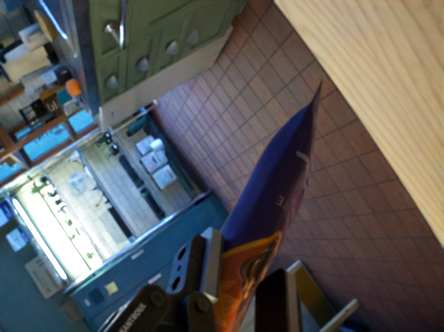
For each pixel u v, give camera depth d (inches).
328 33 11.50
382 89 10.95
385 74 10.53
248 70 85.82
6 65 57.10
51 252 162.78
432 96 9.58
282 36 69.00
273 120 89.22
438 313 74.66
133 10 43.00
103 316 145.60
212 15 60.85
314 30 11.94
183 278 5.95
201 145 143.25
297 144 7.45
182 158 175.72
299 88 73.83
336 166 78.07
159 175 170.16
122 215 161.63
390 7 9.15
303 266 123.33
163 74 76.61
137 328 4.64
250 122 99.59
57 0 45.50
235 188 138.43
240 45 82.55
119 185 173.82
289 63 71.97
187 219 159.13
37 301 157.80
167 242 155.83
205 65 90.47
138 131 173.69
